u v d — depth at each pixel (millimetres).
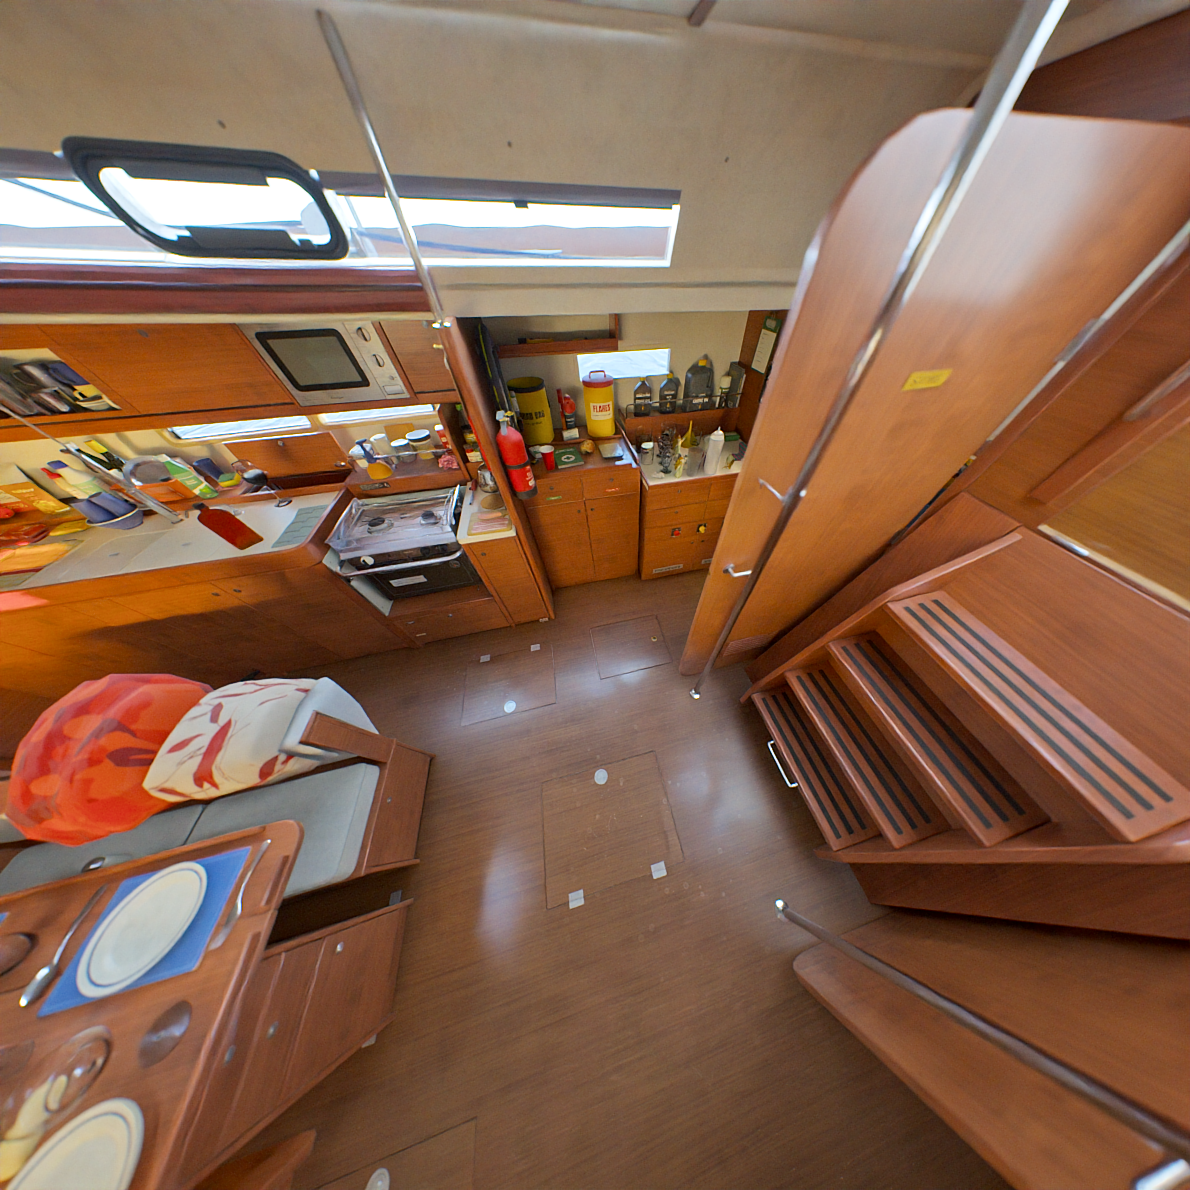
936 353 625
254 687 948
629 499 1784
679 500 1786
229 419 1352
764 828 1351
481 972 1091
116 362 1150
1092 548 772
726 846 1312
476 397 1067
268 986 712
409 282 904
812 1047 984
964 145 330
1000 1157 453
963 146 331
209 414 1323
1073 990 660
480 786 1464
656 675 1831
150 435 1468
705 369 1804
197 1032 598
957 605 962
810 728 1400
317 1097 933
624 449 1760
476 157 744
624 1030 1008
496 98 665
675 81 687
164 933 678
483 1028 1013
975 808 812
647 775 1489
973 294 555
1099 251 551
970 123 323
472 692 1771
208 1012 613
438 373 1408
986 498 926
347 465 1665
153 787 763
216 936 681
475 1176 852
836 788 1247
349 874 996
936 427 782
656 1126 898
